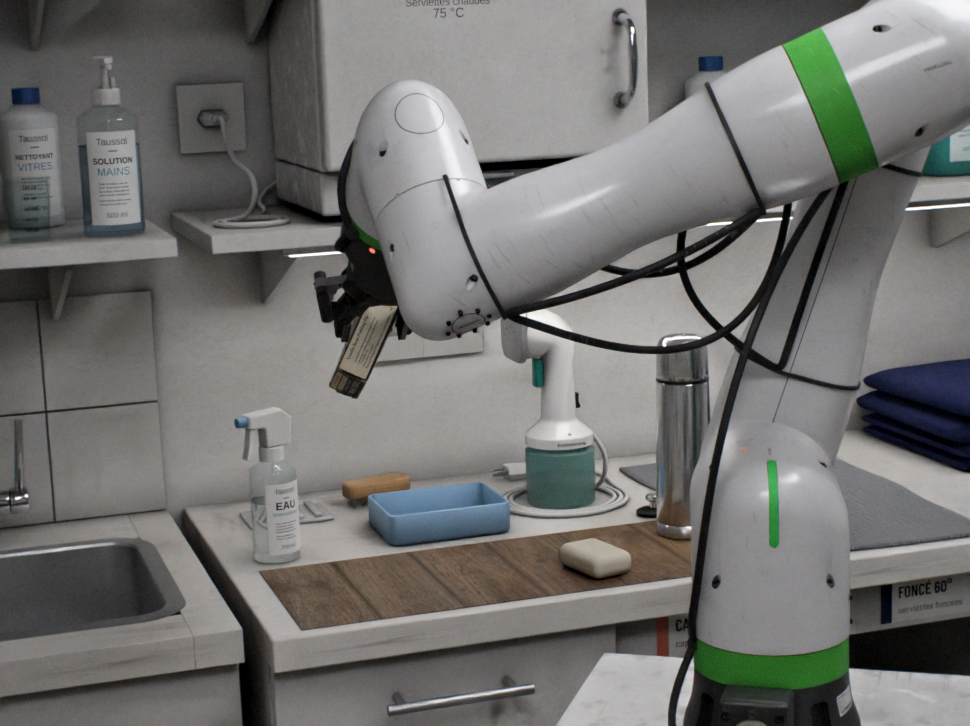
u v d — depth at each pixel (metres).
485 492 2.425
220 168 2.472
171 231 2.464
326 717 2.024
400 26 2.187
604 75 2.278
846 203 1.673
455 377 2.626
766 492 1.528
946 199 2.464
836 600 1.560
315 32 2.185
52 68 2.382
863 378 2.837
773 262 1.616
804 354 1.693
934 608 2.275
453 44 2.211
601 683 1.767
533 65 2.247
